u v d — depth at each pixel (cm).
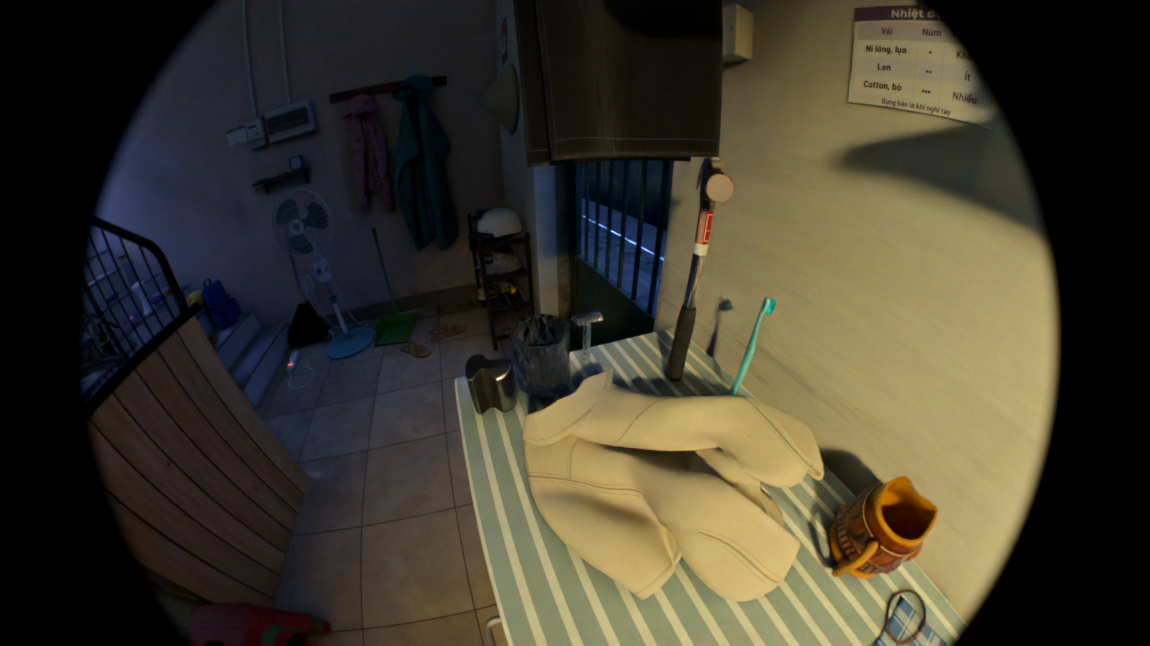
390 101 154.6
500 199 220.3
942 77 11.2
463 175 200.9
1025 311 10.5
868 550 17.1
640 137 24.5
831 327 31.6
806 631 17.3
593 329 163.0
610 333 144.0
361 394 157.3
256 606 42.1
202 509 50.0
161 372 46.0
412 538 95.0
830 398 32.9
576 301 175.7
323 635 59.3
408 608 73.8
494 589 23.7
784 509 28.5
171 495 40.9
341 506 101.2
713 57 19.8
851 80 19.5
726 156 40.4
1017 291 11.0
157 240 116.4
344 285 206.8
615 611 21.9
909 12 10.4
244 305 176.0
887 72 15.7
